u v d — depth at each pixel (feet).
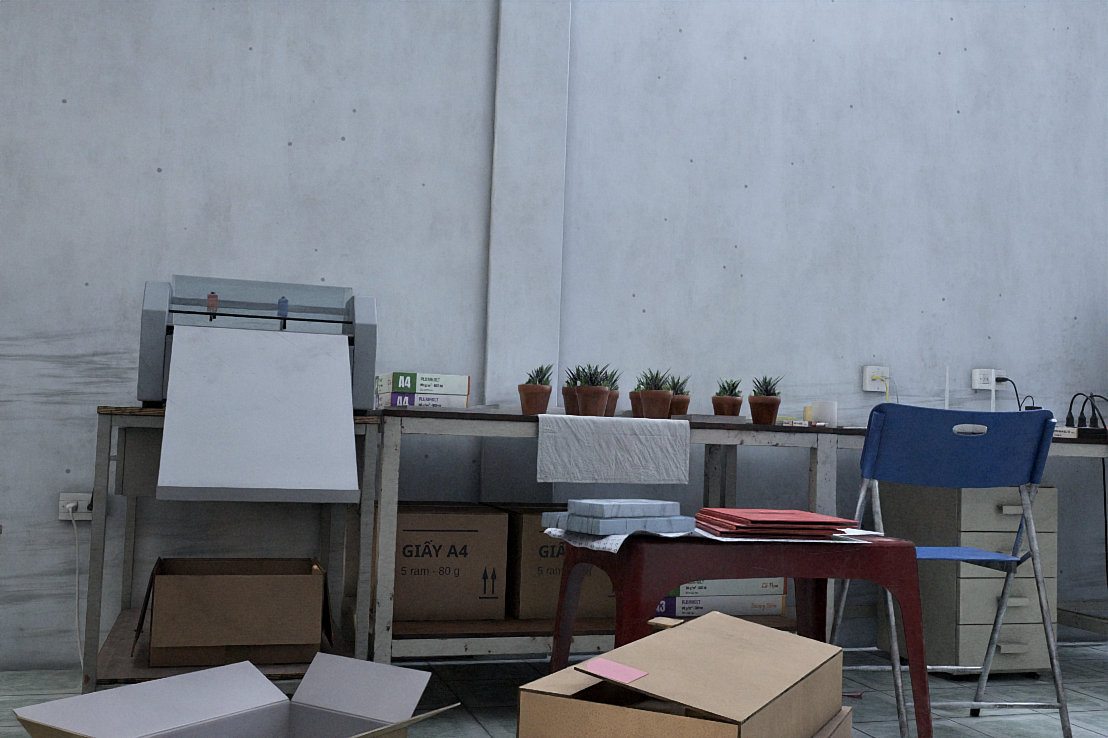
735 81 12.230
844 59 12.666
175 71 10.443
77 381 10.060
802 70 12.492
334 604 10.657
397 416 8.381
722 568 6.994
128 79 10.313
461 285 11.183
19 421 9.900
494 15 11.422
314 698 6.956
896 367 12.683
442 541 8.988
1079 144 13.624
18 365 9.918
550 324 11.312
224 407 6.883
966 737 8.676
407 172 11.070
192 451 6.561
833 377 12.428
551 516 7.453
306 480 6.609
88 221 10.151
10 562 9.825
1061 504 13.290
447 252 11.155
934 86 13.020
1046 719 9.353
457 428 8.518
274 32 10.738
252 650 7.815
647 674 4.653
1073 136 13.602
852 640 12.345
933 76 13.022
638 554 6.841
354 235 10.881
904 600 7.365
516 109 11.309
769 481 12.126
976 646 10.679
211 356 7.185
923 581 11.187
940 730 8.863
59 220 10.077
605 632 8.808
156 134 10.366
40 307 9.995
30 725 5.402
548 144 11.396
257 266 10.587
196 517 10.314
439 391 9.727
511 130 11.283
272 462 6.648
